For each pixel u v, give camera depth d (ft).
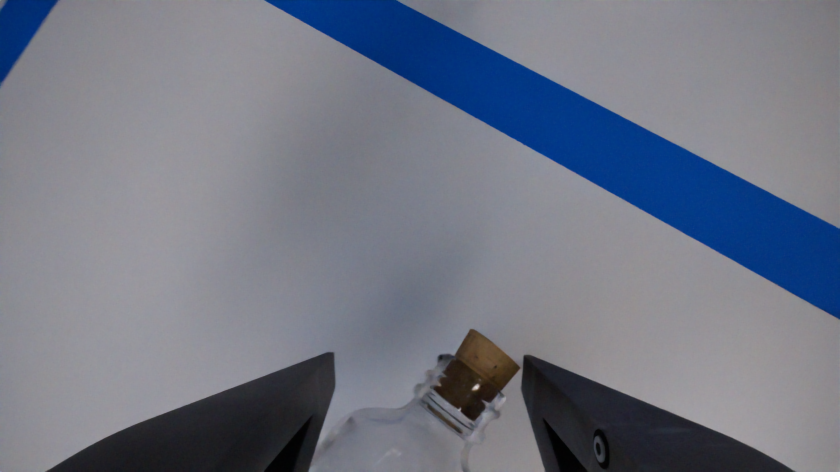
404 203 0.882
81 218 0.996
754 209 0.780
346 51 0.942
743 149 0.796
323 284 0.888
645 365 0.779
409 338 0.849
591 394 0.359
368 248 0.883
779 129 0.791
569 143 0.845
